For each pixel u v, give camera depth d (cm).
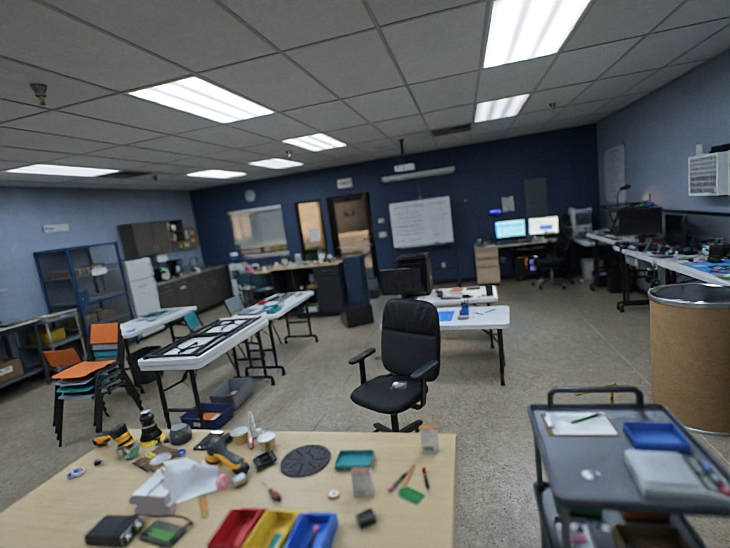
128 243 745.5
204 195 942.5
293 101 346.6
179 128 384.9
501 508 225.3
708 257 373.4
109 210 731.6
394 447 168.6
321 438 182.8
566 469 128.0
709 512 105.0
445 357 451.3
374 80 319.2
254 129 429.5
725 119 377.3
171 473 157.0
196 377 492.6
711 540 189.4
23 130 325.4
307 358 507.3
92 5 170.0
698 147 403.0
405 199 832.0
